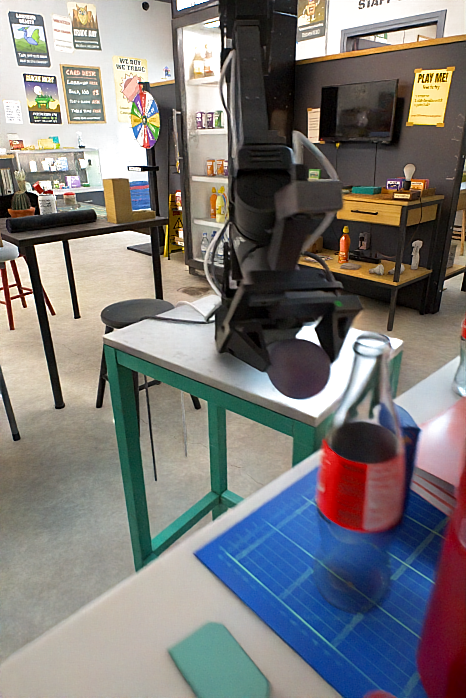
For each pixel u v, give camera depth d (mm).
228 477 1605
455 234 5132
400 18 4898
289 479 487
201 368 716
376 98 2821
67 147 6708
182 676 310
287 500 455
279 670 313
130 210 1982
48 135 6665
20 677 310
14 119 6314
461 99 2555
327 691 300
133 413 906
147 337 830
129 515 1008
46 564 1284
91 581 1233
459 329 2790
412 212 2568
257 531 419
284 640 330
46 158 6652
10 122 6292
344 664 312
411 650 320
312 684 304
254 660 319
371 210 2636
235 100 689
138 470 959
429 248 2854
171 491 1545
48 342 1901
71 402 2075
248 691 296
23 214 1918
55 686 305
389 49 2748
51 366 1943
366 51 2852
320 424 605
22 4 5985
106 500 1510
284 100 3240
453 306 3163
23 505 1493
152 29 7224
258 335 432
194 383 722
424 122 2732
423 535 412
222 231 770
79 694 300
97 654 324
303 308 440
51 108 6584
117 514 1453
